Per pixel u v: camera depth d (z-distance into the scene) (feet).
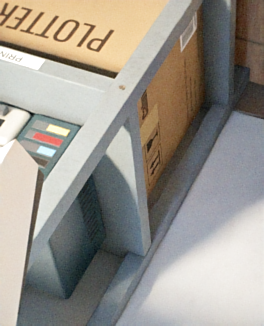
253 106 5.641
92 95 3.863
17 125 4.099
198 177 5.310
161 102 4.767
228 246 4.950
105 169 4.276
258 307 4.668
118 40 4.343
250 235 4.989
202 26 5.049
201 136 5.334
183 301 4.730
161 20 4.089
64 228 4.183
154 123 4.757
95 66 4.233
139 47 3.973
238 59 5.702
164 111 4.860
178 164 5.197
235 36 5.557
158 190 5.266
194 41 4.992
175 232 5.045
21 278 0.303
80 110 3.995
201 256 4.918
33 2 4.620
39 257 4.236
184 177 5.125
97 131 3.639
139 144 4.111
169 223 5.014
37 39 4.409
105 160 4.215
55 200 3.407
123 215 4.533
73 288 4.507
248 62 5.679
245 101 5.677
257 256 4.888
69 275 4.408
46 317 4.731
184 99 5.137
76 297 4.801
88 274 4.897
